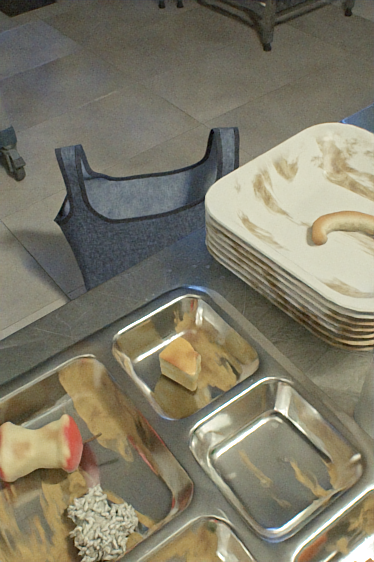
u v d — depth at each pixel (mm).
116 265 1492
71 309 556
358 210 552
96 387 465
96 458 429
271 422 443
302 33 2877
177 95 2524
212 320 489
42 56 2826
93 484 416
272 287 488
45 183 2139
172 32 2945
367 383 425
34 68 2746
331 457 416
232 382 469
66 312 554
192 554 376
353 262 507
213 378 472
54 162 2226
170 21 3033
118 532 379
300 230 537
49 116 2452
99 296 566
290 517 394
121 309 554
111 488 413
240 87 2548
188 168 1494
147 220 1415
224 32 2920
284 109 2413
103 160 2222
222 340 485
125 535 386
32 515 403
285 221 546
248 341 460
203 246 607
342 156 586
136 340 483
